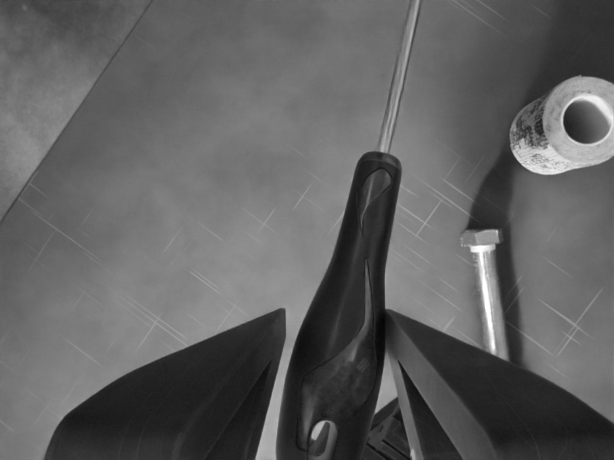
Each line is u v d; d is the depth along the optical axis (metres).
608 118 0.268
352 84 0.322
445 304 0.320
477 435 0.072
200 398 0.080
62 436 0.070
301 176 0.324
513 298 0.317
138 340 0.331
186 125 0.328
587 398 0.315
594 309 0.315
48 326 0.334
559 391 0.081
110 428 0.070
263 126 0.325
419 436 0.108
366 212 0.142
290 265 0.325
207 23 0.327
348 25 0.322
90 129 0.332
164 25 0.328
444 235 0.320
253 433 0.111
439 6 0.319
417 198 0.320
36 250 0.334
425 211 0.320
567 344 0.316
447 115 0.319
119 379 0.086
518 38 0.316
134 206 0.330
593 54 0.314
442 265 0.320
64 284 0.333
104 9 1.229
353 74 0.322
